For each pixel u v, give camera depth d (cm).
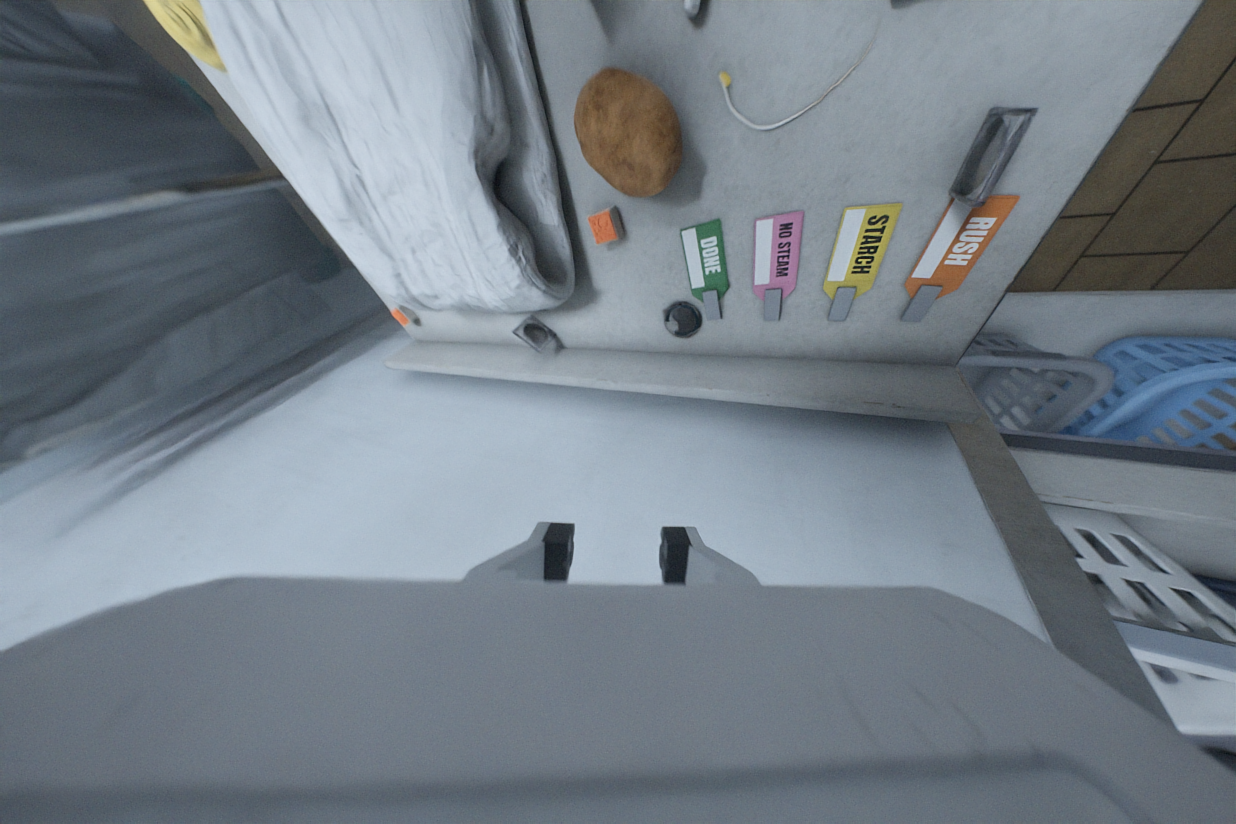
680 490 33.2
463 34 23.2
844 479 31.0
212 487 46.6
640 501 33.0
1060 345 80.9
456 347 57.9
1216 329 69.0
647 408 43.8
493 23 24.3
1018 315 79.3
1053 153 21.3
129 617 5.3
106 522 44.6
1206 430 74.2
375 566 32.4
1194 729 39.7
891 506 28.2
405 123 32.0
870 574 24.6
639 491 33.9
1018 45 18.8
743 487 32.2
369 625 5.7
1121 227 75.3
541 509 34.3
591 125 24.3
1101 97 19.1
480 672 5.0
